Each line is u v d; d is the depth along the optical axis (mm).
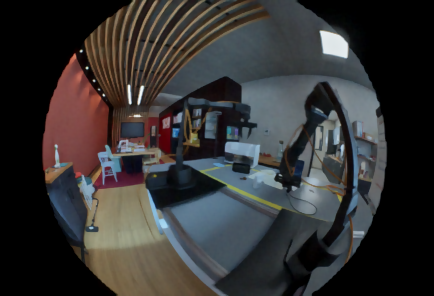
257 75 2243
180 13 375
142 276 281
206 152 2133
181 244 207
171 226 268
